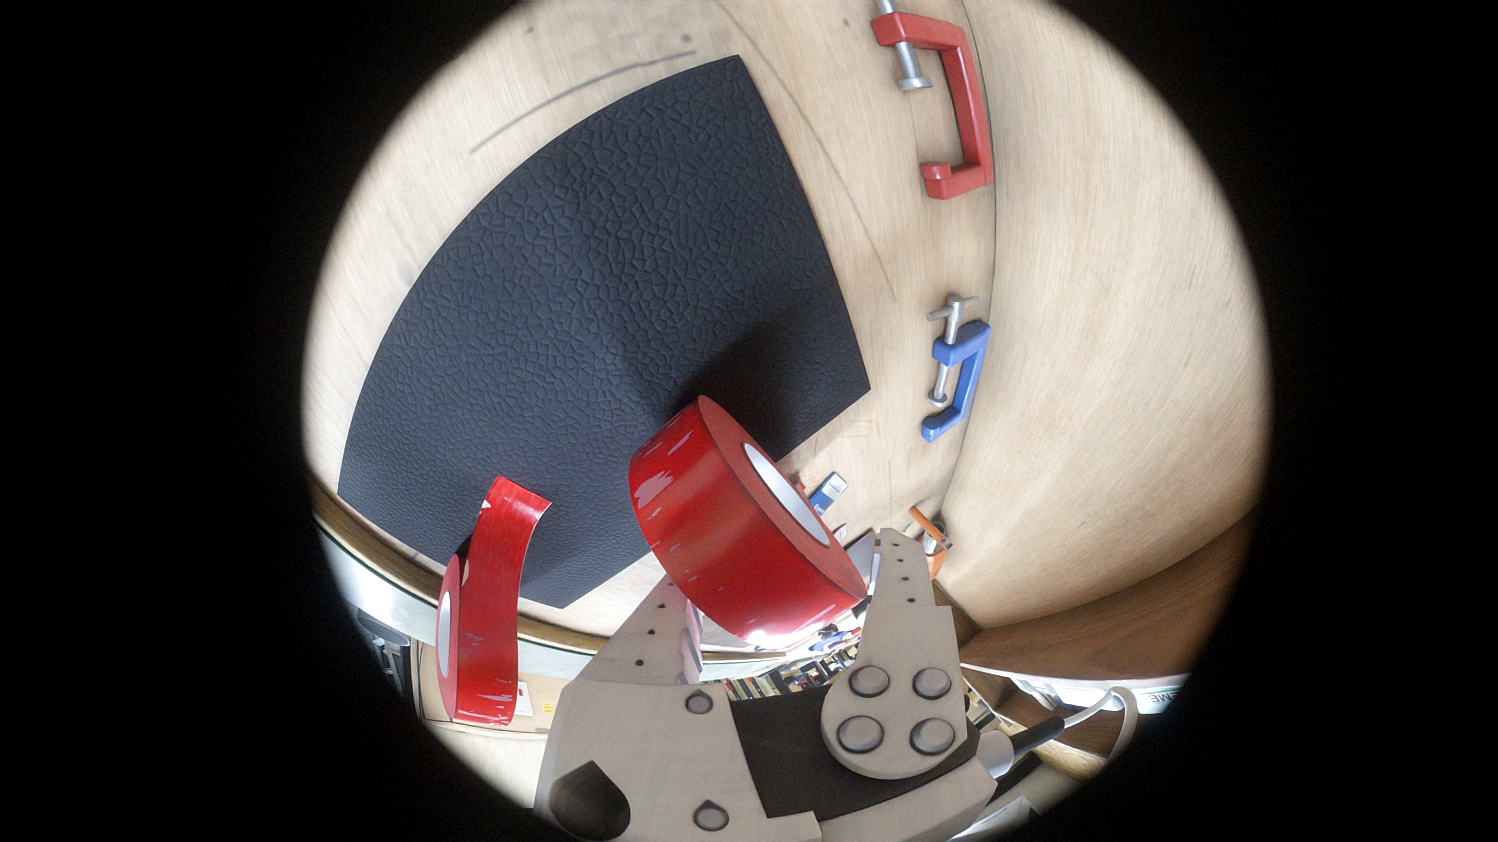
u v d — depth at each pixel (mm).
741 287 110
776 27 53
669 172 74
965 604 582
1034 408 219
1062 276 140
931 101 94
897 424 230
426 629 72
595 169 62
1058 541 239
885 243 134
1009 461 279
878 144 101
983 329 199
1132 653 70
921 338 188
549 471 106
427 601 72
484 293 62
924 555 83
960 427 313
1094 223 98
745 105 70
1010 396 241
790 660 926
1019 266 168
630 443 121
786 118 81
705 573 64
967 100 87
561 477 111
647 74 51
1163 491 106
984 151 108
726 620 63
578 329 87
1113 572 164
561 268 74
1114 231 88
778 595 64
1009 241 163
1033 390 212
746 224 97
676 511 69
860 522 308
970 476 362
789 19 52
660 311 100
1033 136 95
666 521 68
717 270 102
